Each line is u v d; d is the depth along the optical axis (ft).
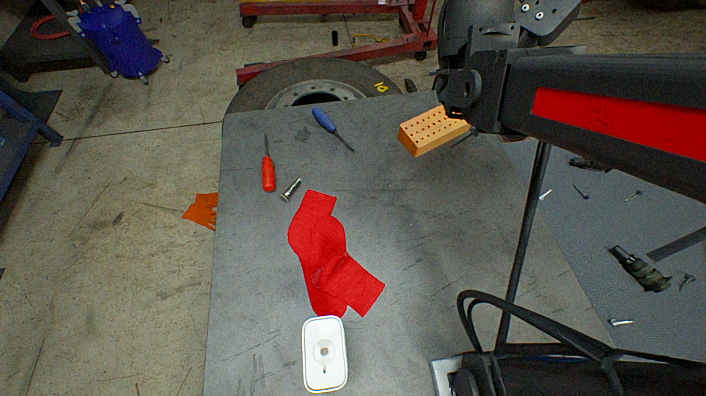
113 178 5.303
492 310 1.419
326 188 1.774
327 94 5.481
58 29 6.709
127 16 5.804
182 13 8.175
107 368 3.781
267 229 1.631
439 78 1.025
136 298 4.231
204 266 4.480
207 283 4.348
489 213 1.693
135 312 4.133
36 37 6.481
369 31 7.782
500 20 0.841
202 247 4.637
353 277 1.487
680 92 0.334
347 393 1.243
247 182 1.792
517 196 1.754
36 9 7.143
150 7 8.327
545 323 0.561
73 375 3.739
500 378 0.784
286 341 1.343
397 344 1.340
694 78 0.321
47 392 3.645
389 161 1.883
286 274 1.502
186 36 7.606
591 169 2.167
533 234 1.627
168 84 6.634
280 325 1.378
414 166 1.864
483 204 1.724
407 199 1.738
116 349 3.894
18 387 3.669
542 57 0.572
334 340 1.041
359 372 1.283
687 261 1.808
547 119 0.544
